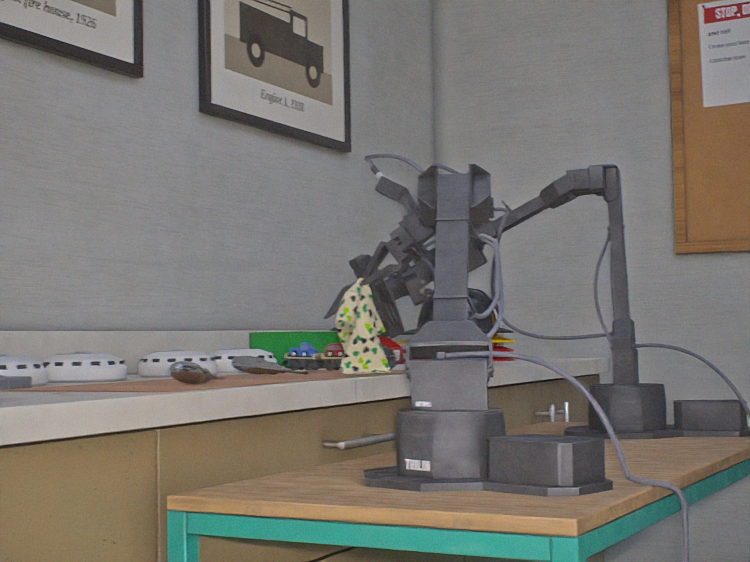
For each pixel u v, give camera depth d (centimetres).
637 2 331.0
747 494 313.4
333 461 172.0
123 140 224.5
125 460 130.1
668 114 326.1
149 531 133.4
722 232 317.4
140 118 229.4
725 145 317.9
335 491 131.1
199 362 198.8
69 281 209.6
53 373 178.8
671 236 324.6
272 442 157.3
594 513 112.5
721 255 318.5
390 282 205.9
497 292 150.0
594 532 112.7
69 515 121.7
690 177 321.7
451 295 145.5
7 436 111.6
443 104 355.9
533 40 344.1
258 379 173.3
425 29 353.2
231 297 255.3
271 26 272.3
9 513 114.2
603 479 128.7
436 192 156.2
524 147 344.2
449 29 355.9
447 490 129.5
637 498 124.6
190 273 242.2
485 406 138.1
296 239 280.9
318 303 289.2
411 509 116.4
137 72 225.8
